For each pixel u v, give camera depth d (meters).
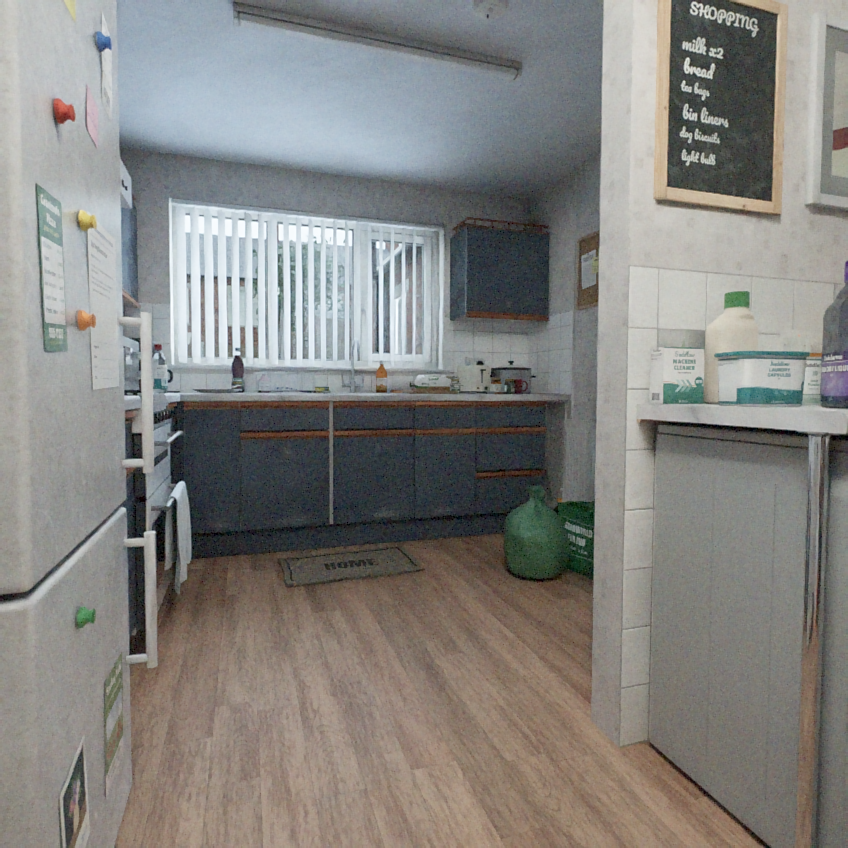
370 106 2.803
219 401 3.001
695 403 1.359
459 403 3.401
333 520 3.205
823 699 1.002
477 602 2.430
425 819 1.200
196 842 1.137
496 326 4.095
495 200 4.057
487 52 2.351
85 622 0.845
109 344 1.063
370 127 3.027
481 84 2.598
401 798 1.262
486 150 3.312
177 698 1.666
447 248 3.958
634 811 1.226
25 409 0.661
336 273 3.776
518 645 2.022
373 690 1.715
